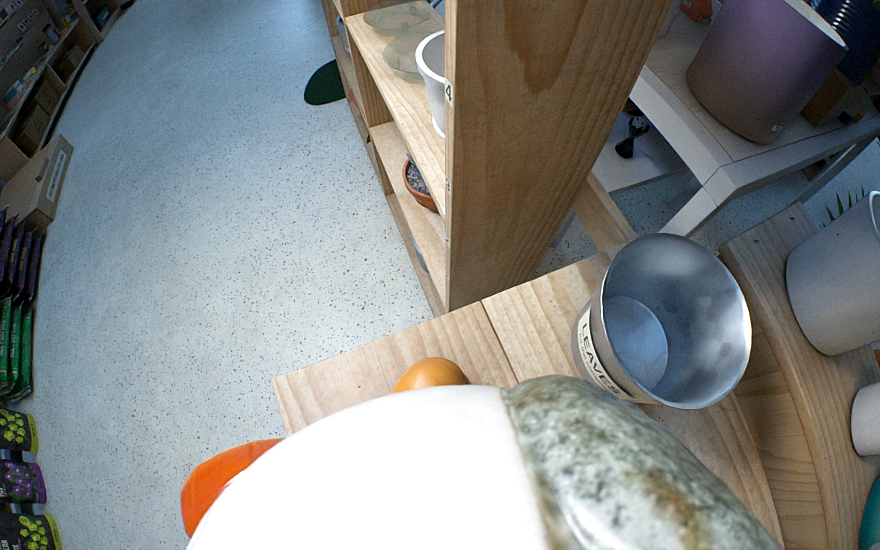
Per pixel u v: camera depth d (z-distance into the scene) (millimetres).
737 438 289
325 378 317
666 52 517
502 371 321
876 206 196
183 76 1655
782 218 322
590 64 243
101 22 2093
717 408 302
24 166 1285
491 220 429
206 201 1282
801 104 336
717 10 649
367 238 1210
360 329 1091
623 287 330
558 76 246
